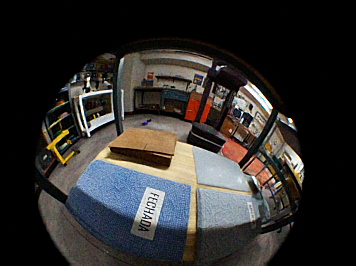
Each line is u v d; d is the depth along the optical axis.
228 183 0.332
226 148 1.244
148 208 0.198
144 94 1.799
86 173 0.212
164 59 0.594
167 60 0.640
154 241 0.142
